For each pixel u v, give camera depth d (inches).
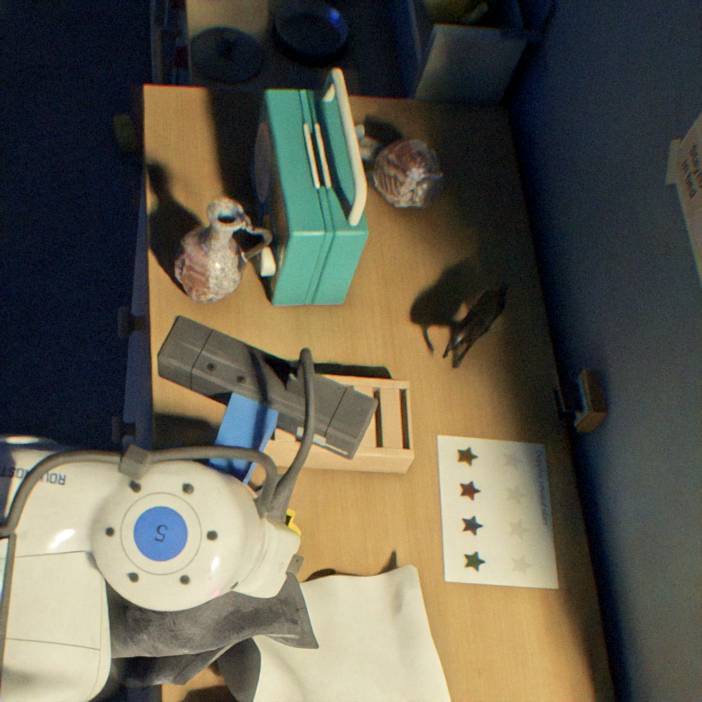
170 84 73.21
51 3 85.68
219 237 37.22
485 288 42.07
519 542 38.42
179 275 39.28
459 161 44.13
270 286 40.46
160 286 40.58
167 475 19.88
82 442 72.74
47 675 20.56
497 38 42.96
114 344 75.53
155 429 38.55
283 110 38.69
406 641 36.29
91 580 21.15
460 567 37.85
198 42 58.16
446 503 38.64
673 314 34.10
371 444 37.83
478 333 38.91
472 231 42.96
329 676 35.87
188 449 19.90
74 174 80.13
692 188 32.70
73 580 20.77
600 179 38.73
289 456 37.86
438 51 43.46
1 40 83.86
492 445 39.64
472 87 45.26
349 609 36.47
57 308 76.06
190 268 38.45
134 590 20.25
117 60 84.30
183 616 33.29
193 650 33.87
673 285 34.06
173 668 34.78
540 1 43.34
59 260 77.43
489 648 37.00
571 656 37.21
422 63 44.43
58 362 74.61
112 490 20.12
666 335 34.54
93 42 84.70
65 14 85.42
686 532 33.55
